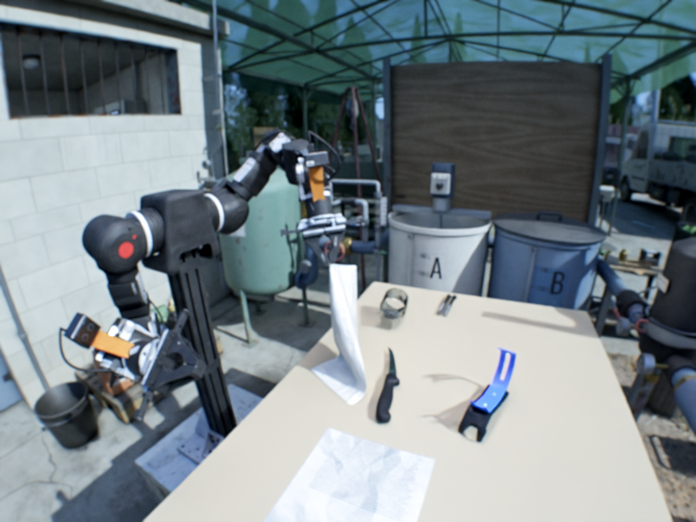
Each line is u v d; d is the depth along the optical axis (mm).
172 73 2183
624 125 5502
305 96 8369
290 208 2062
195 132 2416
